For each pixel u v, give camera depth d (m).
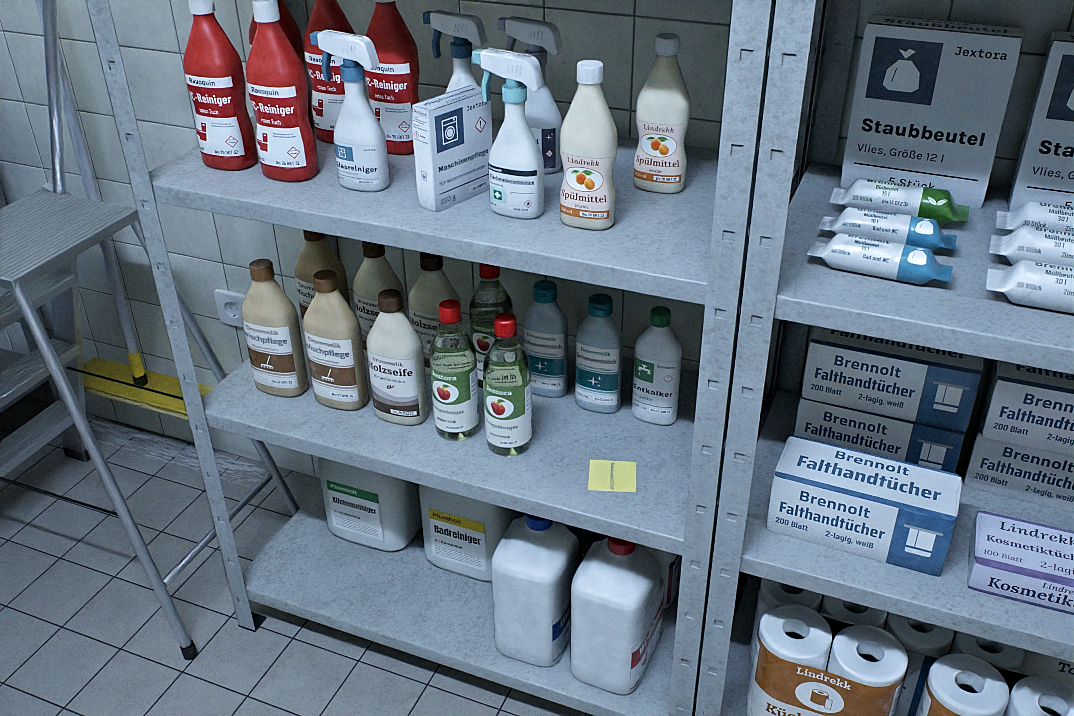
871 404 1.565
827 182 1.513
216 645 2.038
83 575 2.205
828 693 1.577
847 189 1.419
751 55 1.092
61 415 2.371
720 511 1.429
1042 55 1.398
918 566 1.425
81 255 2.389
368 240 1.431
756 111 1.118
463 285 1.993
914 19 1.377
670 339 1.640
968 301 1.212
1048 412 1.457
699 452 1.390
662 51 1.381
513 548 1.749
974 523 1.456
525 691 1.823
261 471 2.497
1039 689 1.509
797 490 1.445
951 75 1.353
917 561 1.421
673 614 1.936
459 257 1.384
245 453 2.532
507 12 1.667
